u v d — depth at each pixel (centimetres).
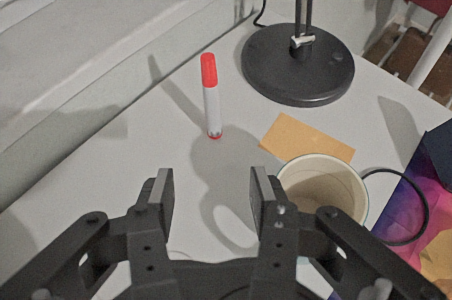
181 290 8.5
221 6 46.9
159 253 9.1
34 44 33.4
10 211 34.3
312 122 39.8
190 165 37.0
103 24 34.6
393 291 8.2
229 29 52.3
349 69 42.2
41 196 35.3
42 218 33.8
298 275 30.1
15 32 35.0
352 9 97.2
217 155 37.6
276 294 7.3
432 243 30.9
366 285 9.5
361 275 9.6
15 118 28.1
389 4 136.7
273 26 47.3
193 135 39.2
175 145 38.5
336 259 12.1
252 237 32.3
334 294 28.9
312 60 42.7
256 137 38.8
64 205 34.7
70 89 31.3
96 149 38.6
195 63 45.9
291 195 33.1
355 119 39.9
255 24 49.7
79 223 11.1
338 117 40.1
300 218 12.4
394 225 32.2
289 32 46.2
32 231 33.0
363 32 127.0
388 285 8.2
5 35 34.8
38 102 29.1
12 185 35.6
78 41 33.2
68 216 33.9
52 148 37.7
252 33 49.2
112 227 11.8
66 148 39.6
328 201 31.5
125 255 11.9
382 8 130.0
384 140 38.0
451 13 38.0
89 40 33.1
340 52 43.9
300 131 39.0
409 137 38.2
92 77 32.8
